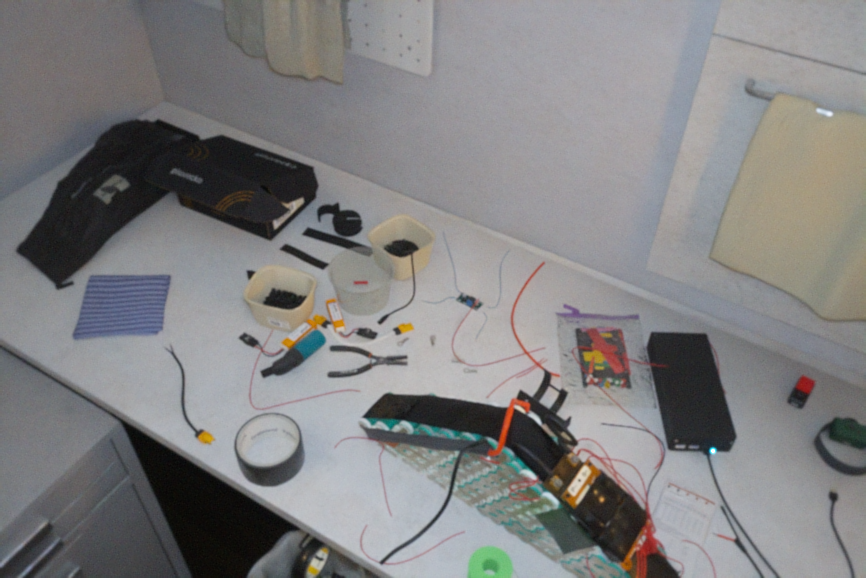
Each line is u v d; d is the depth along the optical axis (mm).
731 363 1299
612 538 943
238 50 1615
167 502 1921
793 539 1076
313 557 1087
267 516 1898
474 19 1269
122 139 1613
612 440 1187
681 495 1120
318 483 1127
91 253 1447
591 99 1245
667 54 1133
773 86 1058
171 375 1264
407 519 1089
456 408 1056
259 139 1742
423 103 1437
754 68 1057
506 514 1048
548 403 1235
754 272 1209
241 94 1696
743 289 1286
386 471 1143
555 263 1467
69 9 1552
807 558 1057
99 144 1606
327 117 1596
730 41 1052
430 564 1043
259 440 1176
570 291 1415
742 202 1151
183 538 1854
